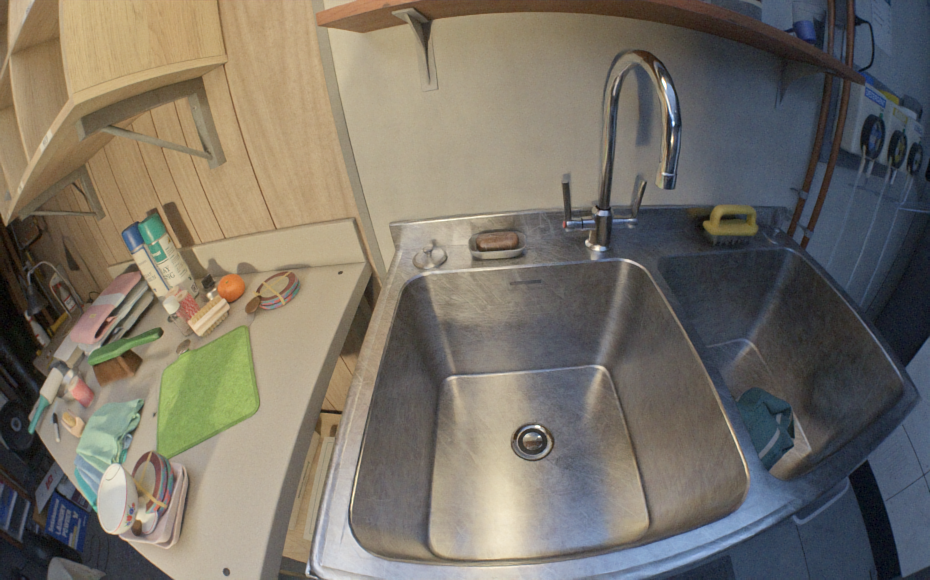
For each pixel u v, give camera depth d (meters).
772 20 0.320
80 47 0.101
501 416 0.646
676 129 0.275
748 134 0.482
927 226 0.486
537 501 0.487
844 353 0.355
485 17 0.402
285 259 0.654
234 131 0.490
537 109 0.496
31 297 0.335
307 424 0.376
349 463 0.300
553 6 0.343
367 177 0.570
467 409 0.667
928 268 0.497
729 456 0.263
